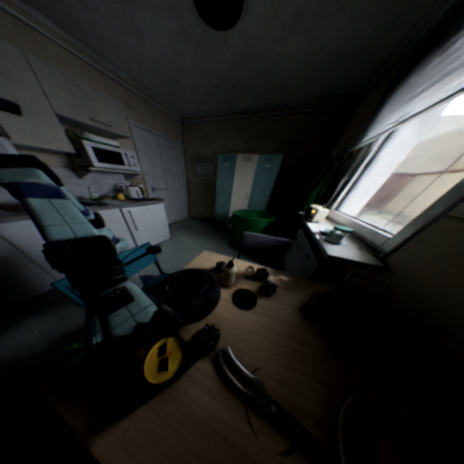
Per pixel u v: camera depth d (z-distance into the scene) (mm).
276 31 883
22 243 836
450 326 288
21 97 791
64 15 886
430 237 380
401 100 628
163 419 227
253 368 299
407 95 602
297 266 1031
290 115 1679
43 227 201
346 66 1091
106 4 811
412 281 383
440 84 457
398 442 217
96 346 150
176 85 1470
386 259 482
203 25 881
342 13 768
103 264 206
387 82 964
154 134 1869
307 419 239
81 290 183
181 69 1249
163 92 1608
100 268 198
